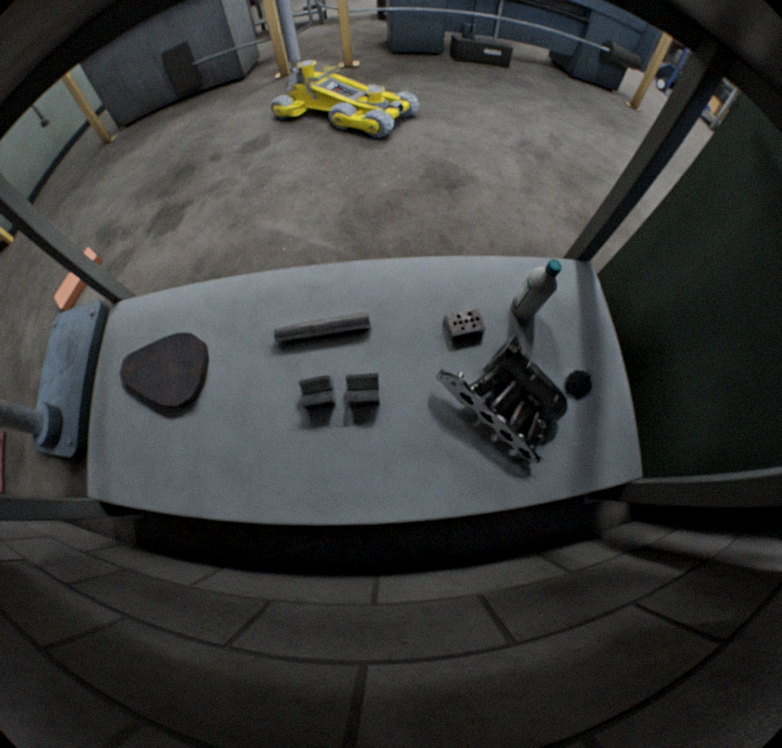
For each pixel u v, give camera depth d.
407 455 0.589
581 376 0.615
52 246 0.420
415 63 1.445
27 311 0.965
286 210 1.012
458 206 1.004
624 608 0.295
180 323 0.679
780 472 0.182
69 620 0.200
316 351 0.651
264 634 0.356
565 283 0.696
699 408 0.469
